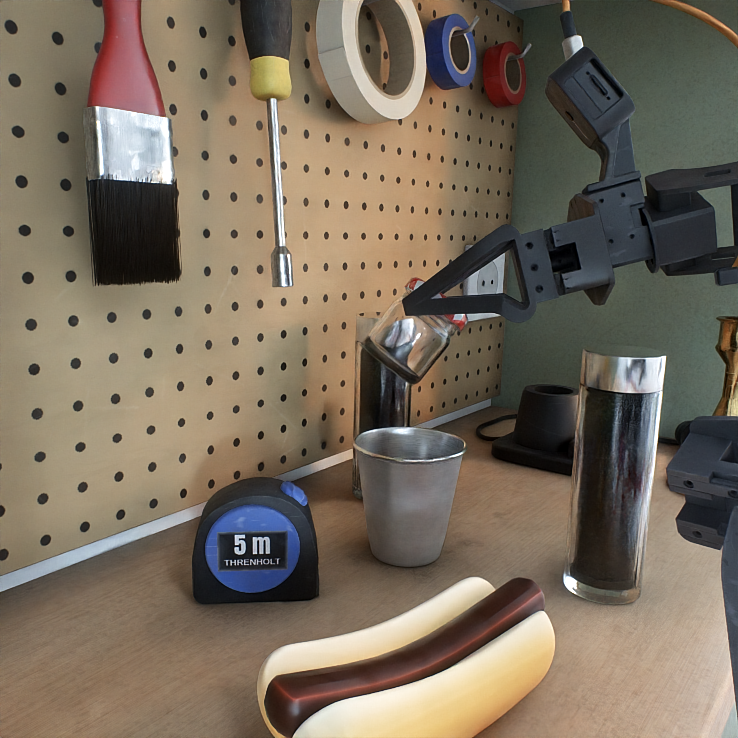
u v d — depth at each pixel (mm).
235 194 504
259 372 548
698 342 749
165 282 430
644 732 312
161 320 468
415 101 589
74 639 371
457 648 307
